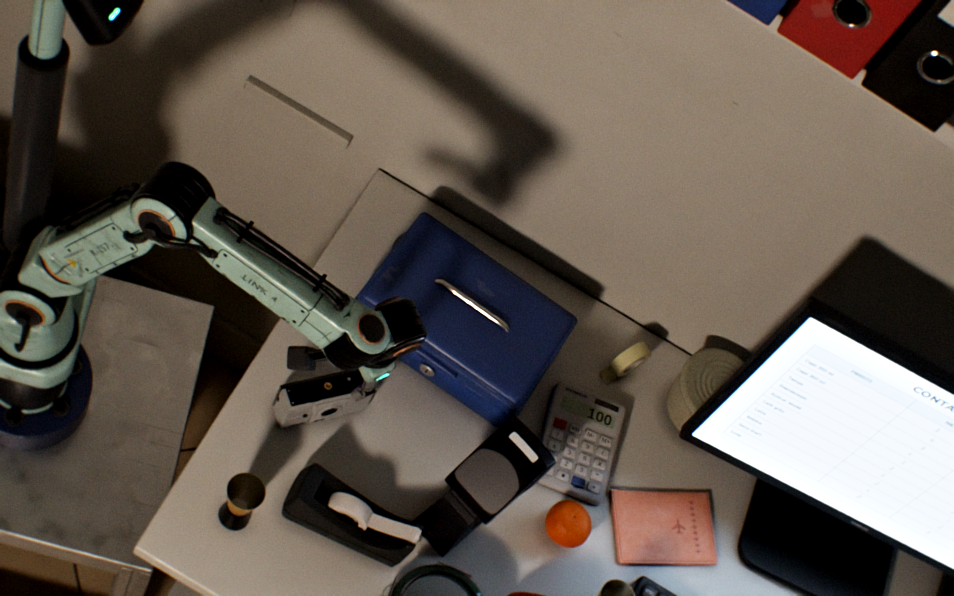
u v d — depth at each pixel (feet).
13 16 6.795
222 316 8.100
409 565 5.619
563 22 5.383
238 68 6.383
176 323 6.271
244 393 5.739
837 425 5.493
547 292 6.461
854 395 5.332
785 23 3.859
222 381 8.353
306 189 6.855
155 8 6.305
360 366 4.584
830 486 5.793
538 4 5.367
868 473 5.651
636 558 5.933
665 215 5.951
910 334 5.858
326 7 5.852
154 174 4.431
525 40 5.535
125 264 8.132
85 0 4.058
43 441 5.711
